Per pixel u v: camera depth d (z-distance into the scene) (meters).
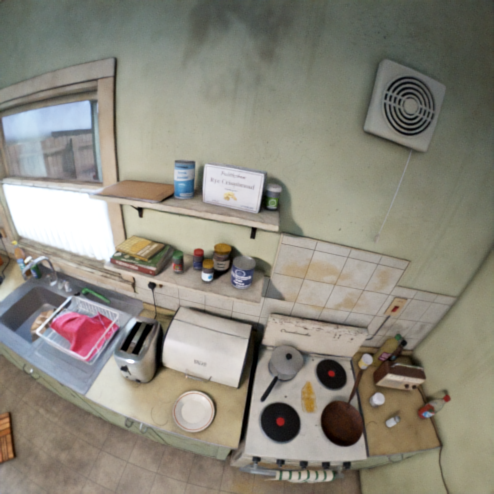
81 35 0.468
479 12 0.257
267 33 0.466
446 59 0.390
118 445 1.058
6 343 0.708
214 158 0.704
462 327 0.779
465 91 0.423
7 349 0.815
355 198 0.705
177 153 0.708
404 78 0.432
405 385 0.864
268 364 0.999
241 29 0.466
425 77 0.413
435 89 0.423
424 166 0.595
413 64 0.432
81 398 0.832
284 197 0.746
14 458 0.667
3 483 0.496
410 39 0.391
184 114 0.632
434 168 0.589
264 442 0.676
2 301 0.898
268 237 0.839
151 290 1.099
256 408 0.800
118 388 0.753
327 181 0.691
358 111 0.553
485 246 0.686
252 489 0.985
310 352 1.047
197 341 0.890
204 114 0.626
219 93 0.585
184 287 0.755
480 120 0.454
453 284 0.818
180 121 0.646
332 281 0.900
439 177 0.600
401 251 0.780
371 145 0.601
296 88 0.549
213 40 0.492
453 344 0.806
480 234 0.665
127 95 0.603
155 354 0.846
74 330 0.846
